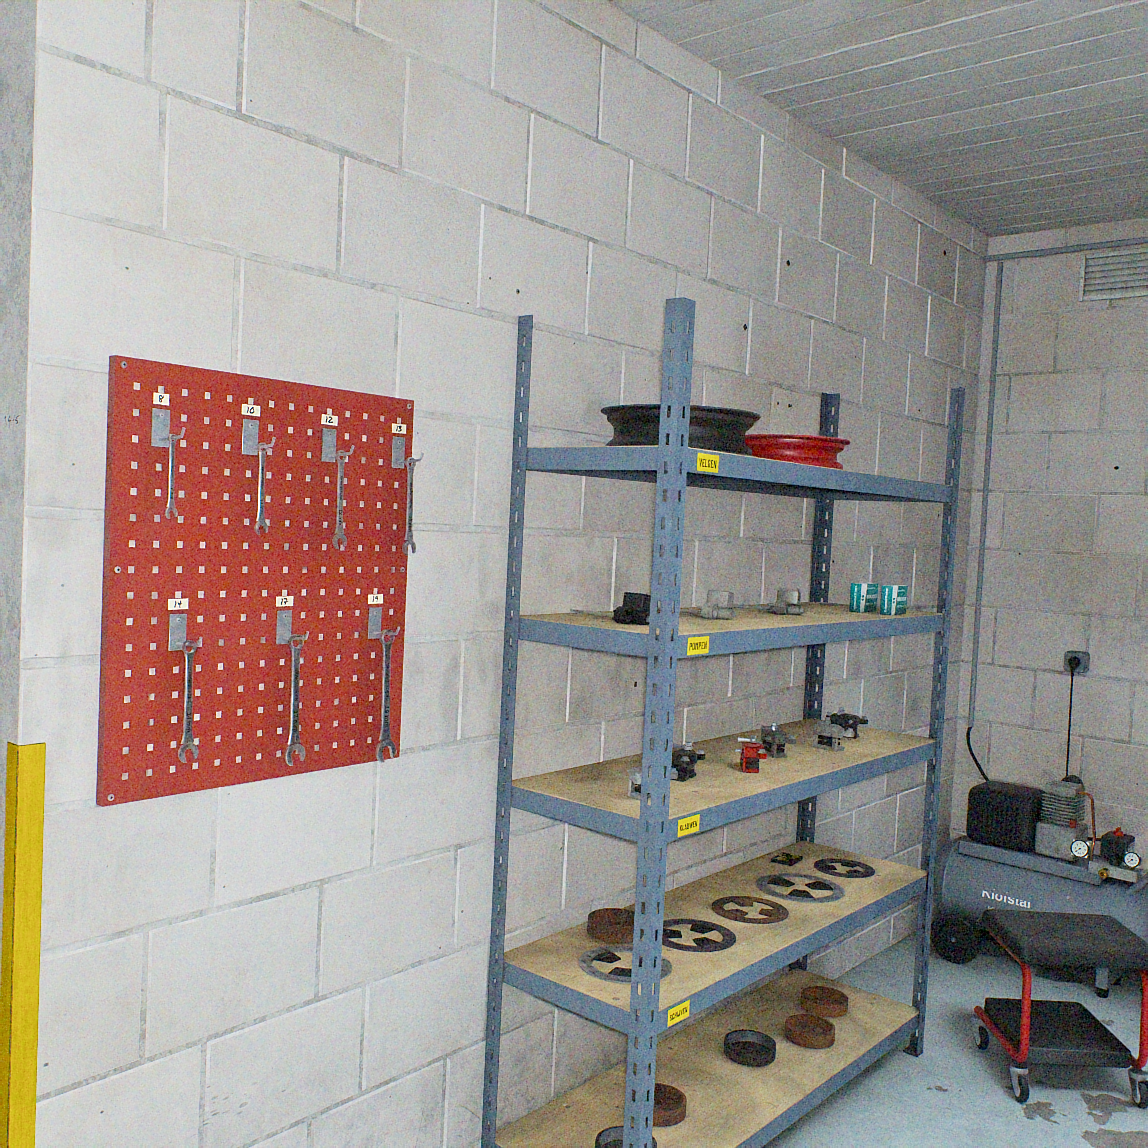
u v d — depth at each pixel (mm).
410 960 2127
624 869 2627
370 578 1964
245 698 1786
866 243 3347
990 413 4022
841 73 2690
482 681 2226
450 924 2202
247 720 1792
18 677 1544
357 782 2000
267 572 1828
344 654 1931
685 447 2005
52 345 1541
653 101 2521
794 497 3119
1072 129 2970
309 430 1873
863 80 2714
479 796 2240
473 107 2106
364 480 1968
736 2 2345
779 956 2401
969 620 4114
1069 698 3887
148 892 1704
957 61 2581
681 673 2754
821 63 2630
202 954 1783
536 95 2233
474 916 2252
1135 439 3747
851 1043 2809
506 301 2207
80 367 1578
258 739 1810
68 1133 1633
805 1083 2593
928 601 3869
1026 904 3559
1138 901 3394
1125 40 2433
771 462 2242
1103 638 3815
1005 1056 3040
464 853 2219
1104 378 3815
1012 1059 3024
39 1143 1601
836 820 3445
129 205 1612
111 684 1614
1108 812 3805
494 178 2160
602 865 2562
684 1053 2712
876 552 3536
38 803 1564
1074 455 3874
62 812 1597
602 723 2535
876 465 3503
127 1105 1701
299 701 1866
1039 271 3949
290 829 1896
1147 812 3727
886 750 2808
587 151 2361
